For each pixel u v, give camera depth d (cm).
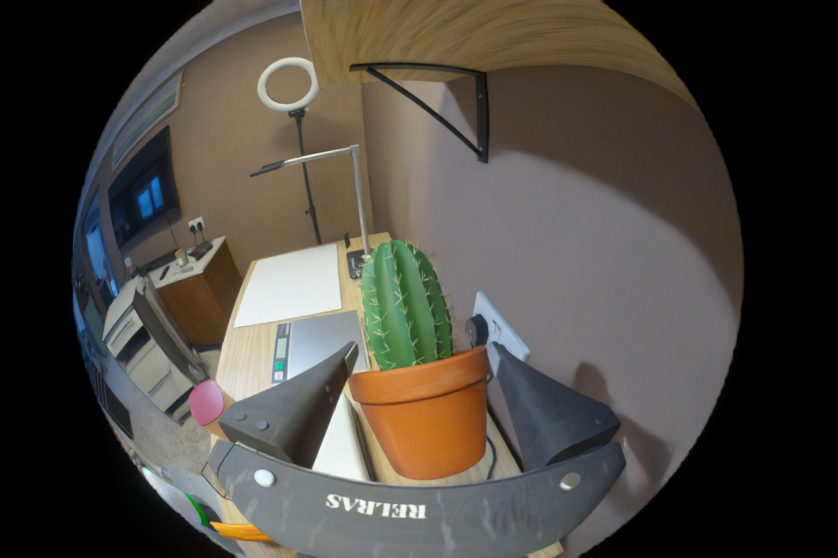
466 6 5.5
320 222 152.0
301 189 135.8
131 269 97.7
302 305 66.5
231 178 113.9
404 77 27.5
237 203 124.3
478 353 12.3
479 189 33.4
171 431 61.3
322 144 124.4
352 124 122.8
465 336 50.2
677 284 7.8
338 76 22.3
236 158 108.4
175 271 96.2
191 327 109.4
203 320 110.5
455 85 29.3
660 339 9.4
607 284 15.6
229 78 72.5
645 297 11.3
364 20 7.6
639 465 5.7
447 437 10.2
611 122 10.1
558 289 22.3
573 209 18.1
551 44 7.7
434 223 54.6
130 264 94.1
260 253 148.7
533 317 27.3
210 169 103.8
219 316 113.7
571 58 8.6
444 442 10.1
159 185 79.9
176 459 42.9
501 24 7.1
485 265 37.0
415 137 52.4
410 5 5.9
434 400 10.6
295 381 8.3
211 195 113.3
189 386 81.8
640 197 10.3
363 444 32.9
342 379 10.5
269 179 124.8
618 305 14.4
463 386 10.9
